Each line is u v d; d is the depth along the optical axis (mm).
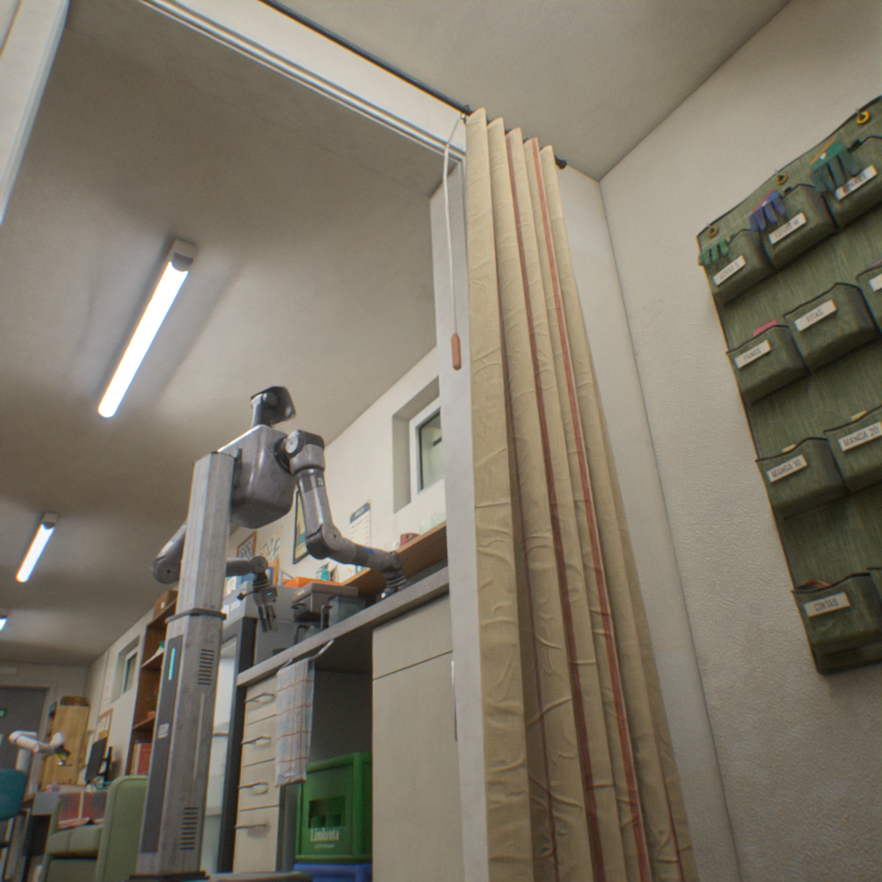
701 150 2141
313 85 1862
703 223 2068
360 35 2024
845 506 1536
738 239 1841
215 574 2126
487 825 1137
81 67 2069
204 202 2527
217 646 2034
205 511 2195
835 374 1622
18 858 6211
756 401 1775
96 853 2990
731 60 2123
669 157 2249
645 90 2217
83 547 5369
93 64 2063
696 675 1743
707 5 1994
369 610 2029
